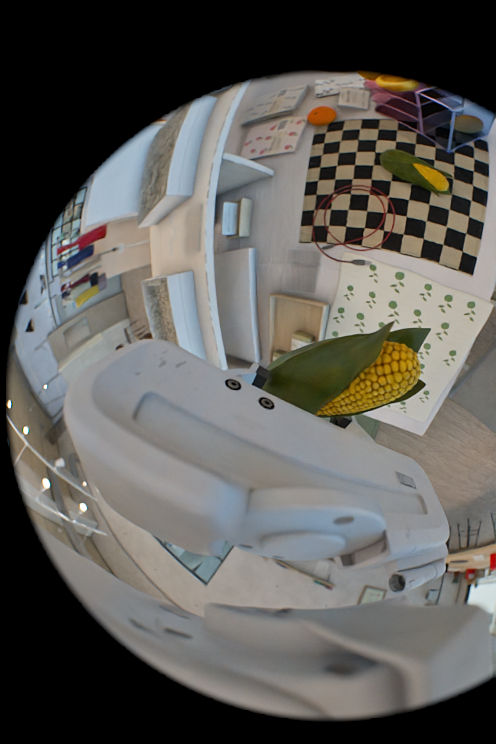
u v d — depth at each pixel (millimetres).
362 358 95
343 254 343
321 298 427
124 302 2555
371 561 61
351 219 289
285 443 71
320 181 245
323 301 430
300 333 486
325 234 328
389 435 1558
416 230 258
